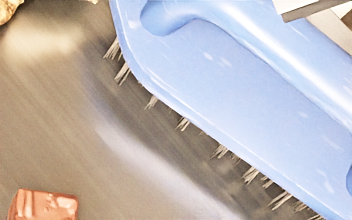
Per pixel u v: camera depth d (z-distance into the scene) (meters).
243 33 0.319
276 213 0.380
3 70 0.364
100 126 0.369
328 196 0.350
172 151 0.375
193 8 0.325
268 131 0.354
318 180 0.352
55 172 0.353
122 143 0.369
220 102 0.352
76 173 0.356
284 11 0.143
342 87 0.317
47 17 0.383
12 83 0.363
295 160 0.352
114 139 0.368
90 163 0.360
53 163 0.354
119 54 0.387
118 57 0.386
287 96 0.365
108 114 0.372
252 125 0.352
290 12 0.142
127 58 0.352
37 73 0.369
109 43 0.388
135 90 0.382
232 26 0.319
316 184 0.351
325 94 0.318
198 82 0.352
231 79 0.359
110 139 0.368
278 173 0.349
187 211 0.366
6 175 0.345
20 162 0.349
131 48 0.350
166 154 0.374
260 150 0.349
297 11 0.140
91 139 0.365
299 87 0.322
